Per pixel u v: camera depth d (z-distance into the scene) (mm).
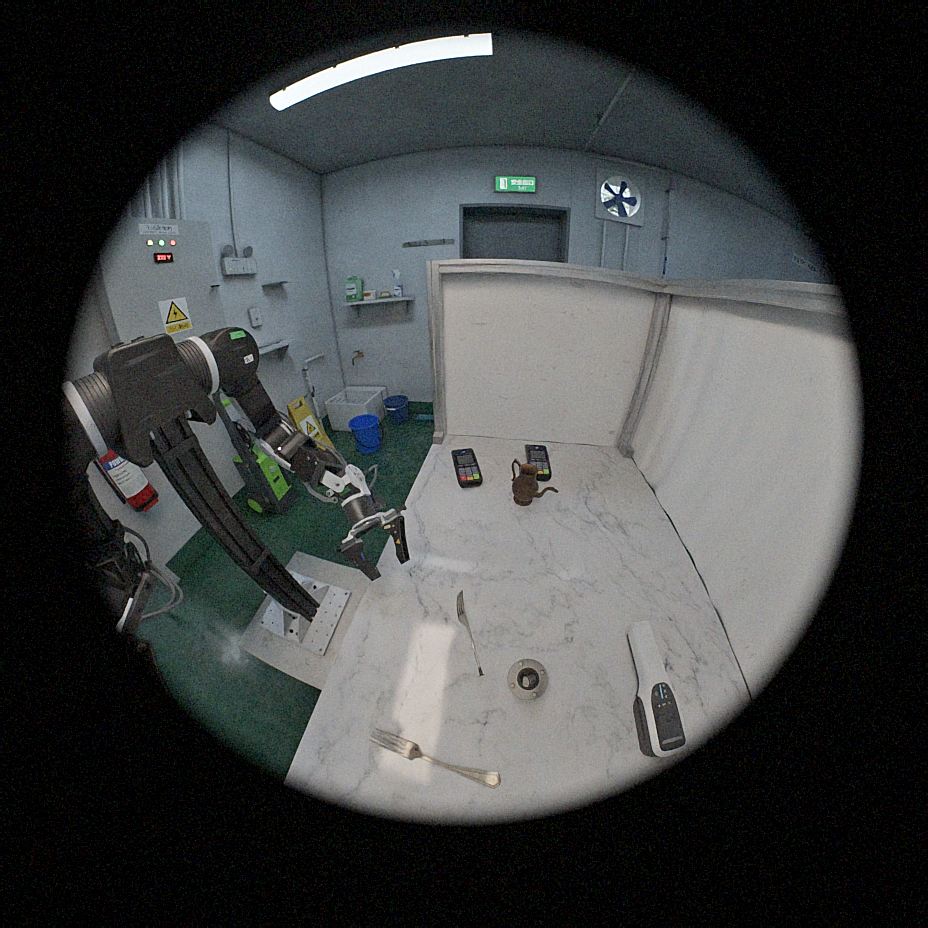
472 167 1481
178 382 221
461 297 733
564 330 732
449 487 723
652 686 209
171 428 228
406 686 281
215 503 299
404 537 424
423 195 1644
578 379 799
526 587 446
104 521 137
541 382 830
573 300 682
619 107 714
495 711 248
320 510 1457
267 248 1319
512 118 1010
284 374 1755
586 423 878
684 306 525
